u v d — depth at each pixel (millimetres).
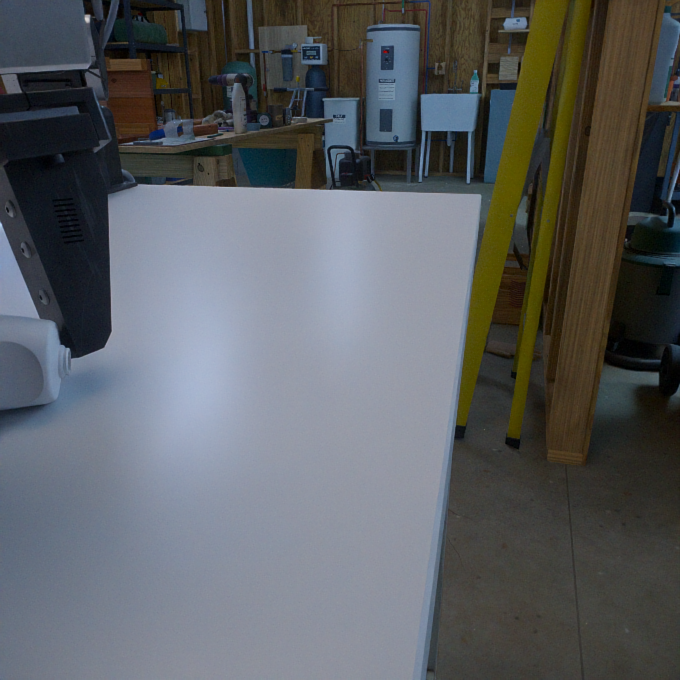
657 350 2423
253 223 519
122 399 230
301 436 205
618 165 1398
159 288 355
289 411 221
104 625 134
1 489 179
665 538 1427
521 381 1712
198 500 174
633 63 1318
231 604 139
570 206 1892
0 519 167
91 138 231
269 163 4137
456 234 476
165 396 232
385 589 143
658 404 2017
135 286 359
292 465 189
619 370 2258
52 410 223
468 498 1570
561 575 1323
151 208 586
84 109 238
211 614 136
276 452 196
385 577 146
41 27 164
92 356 267
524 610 1236
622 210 1431
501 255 1616
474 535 1442
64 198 229
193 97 6978
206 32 7102
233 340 282
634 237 2316
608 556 1375
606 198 1430
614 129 1374
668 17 1897
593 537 1432
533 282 1616
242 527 163
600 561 1360
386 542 157
